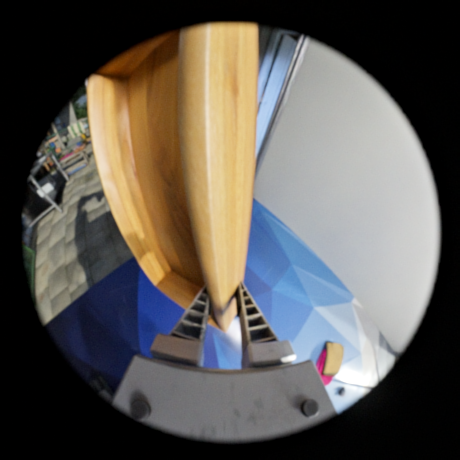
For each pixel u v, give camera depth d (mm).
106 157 72
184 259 150
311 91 208
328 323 365
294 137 359
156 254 167
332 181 349
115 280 308
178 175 83
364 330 342
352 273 431
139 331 250
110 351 177
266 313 368
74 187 1264
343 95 154
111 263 920
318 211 455
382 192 222
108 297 269
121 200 102
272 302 393
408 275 193
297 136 349
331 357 249
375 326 353
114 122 62
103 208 1222
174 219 114
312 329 347
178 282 182
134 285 322
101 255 920
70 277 655
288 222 609
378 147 170
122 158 87
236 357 270
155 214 129
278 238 566
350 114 178
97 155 63
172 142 70
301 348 302
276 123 361
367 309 399
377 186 228
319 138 299
